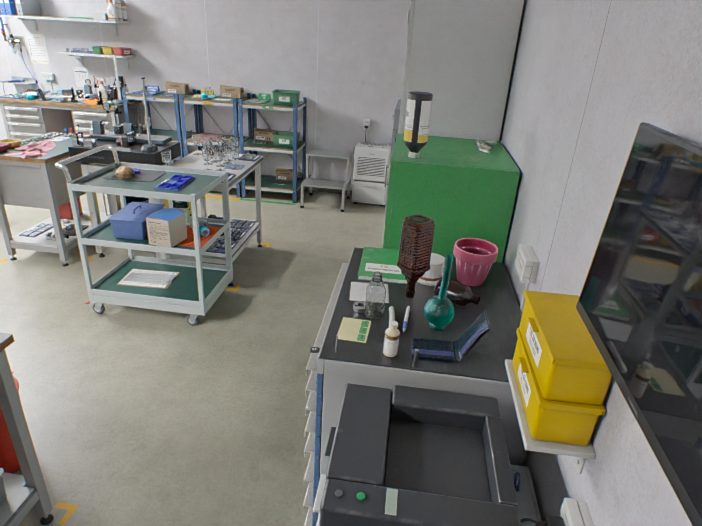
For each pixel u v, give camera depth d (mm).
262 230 4500
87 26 5194
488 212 1808
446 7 2033
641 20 911
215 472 2085
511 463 1320
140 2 5026
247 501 1968
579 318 975
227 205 3172
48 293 3310
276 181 5391
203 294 2924
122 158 3418
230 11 4951
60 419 2303
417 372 1236
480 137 2231
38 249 3636
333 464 970
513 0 1991
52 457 2105
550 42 1550
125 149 3410
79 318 3064
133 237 2937
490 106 2171
